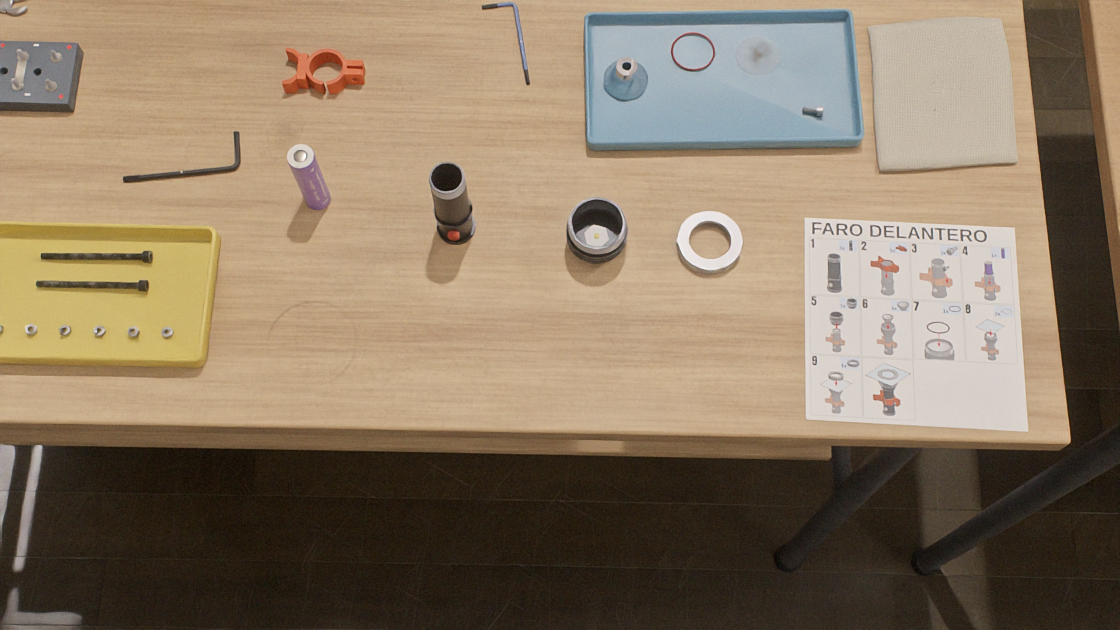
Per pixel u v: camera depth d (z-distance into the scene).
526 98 0.933
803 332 0.874
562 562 1.581
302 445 1.257
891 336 0.873
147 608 1.559
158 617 1.556
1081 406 1.652
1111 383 1.663
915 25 0.949
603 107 0.928
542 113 0.929
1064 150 1.774
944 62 0.939
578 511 1.602
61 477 1.612
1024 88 0.938
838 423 0.853
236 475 1.614
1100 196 1.751
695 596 1.568
